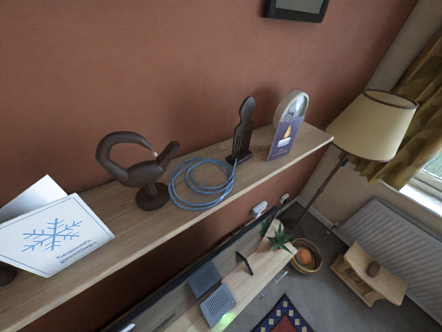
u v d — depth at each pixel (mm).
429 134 1059
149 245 330
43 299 259
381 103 817
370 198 1505
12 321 239
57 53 256
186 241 929
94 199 392
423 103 1007
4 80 241
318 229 1962
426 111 993
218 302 984
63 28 246
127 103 354
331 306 1441
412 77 987
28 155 305
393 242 1397
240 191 447
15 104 260
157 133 437
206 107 483
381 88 1183
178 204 395
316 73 733
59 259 274
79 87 294
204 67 410
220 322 948
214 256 638
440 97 936
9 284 268
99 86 309
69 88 287
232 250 743
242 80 505
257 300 1428
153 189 384
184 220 373
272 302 1427
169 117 431
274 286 1512
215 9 351
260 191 1190
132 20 285
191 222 378
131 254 315
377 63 1118
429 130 1051
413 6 938
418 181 1309
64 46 256
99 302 748
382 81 1166
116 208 381
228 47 417
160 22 309
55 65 262
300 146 629
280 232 1250
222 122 558
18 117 270
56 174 351
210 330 921
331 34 637
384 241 1453
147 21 297
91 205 381
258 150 588
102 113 337
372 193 1477
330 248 1809
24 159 305
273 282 1534
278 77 597
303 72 670
